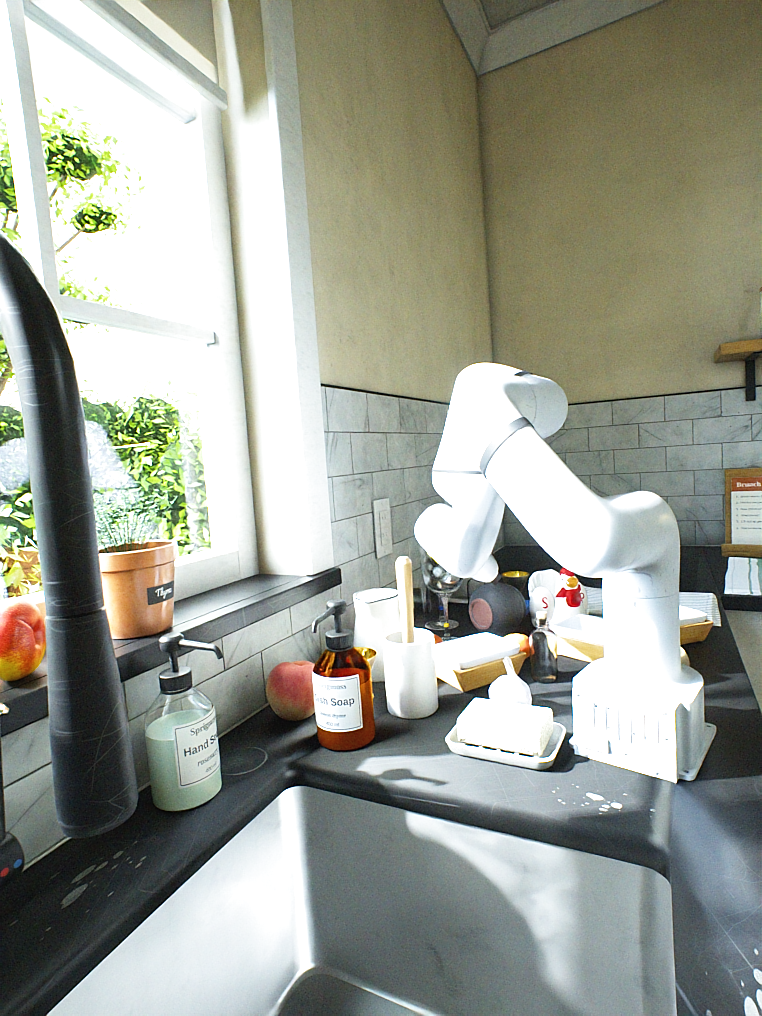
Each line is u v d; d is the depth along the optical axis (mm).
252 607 768
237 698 769
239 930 584
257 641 810
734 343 1511
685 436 1753
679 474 1772
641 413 1802
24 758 512
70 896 472
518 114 1881
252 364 941
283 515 944
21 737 510
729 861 459
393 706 757
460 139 1742
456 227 1683
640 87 1718
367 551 1114
